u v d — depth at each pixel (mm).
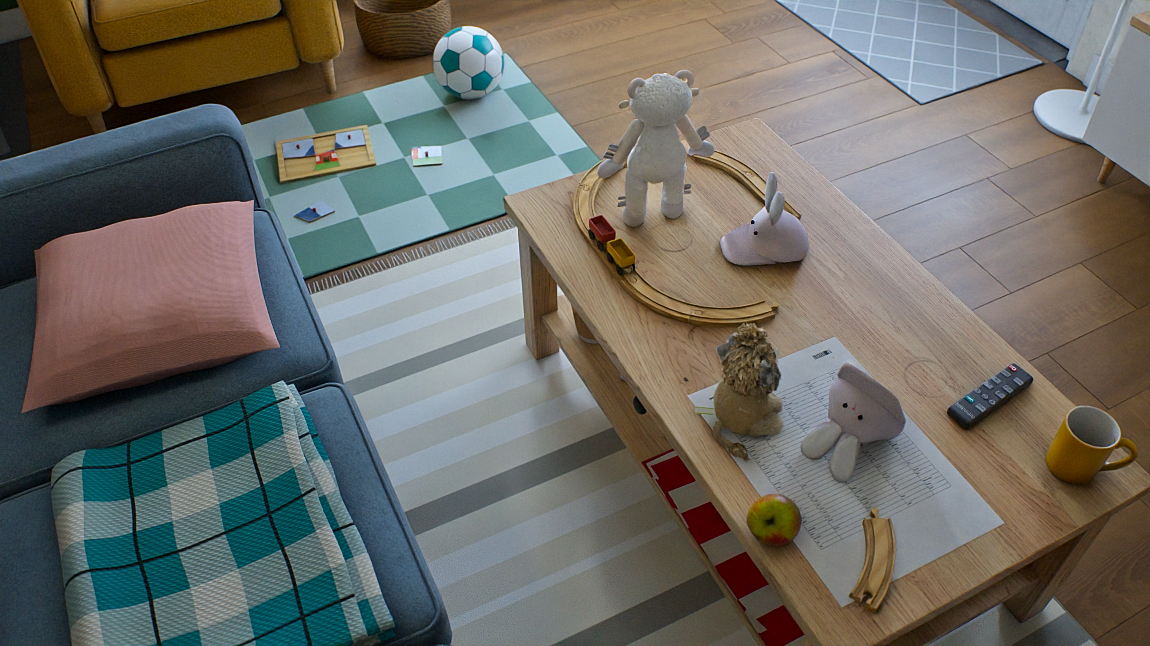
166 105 2964
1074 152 2738
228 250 1662
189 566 1320
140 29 2551
